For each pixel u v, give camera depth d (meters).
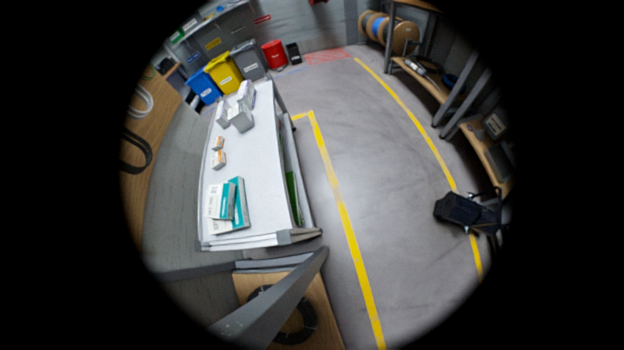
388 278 0.634
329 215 0.866
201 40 1.088
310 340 0.373
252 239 0.378
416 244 0.683
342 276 0.694
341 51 1.749
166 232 0.367
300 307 0.432
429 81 0.910
